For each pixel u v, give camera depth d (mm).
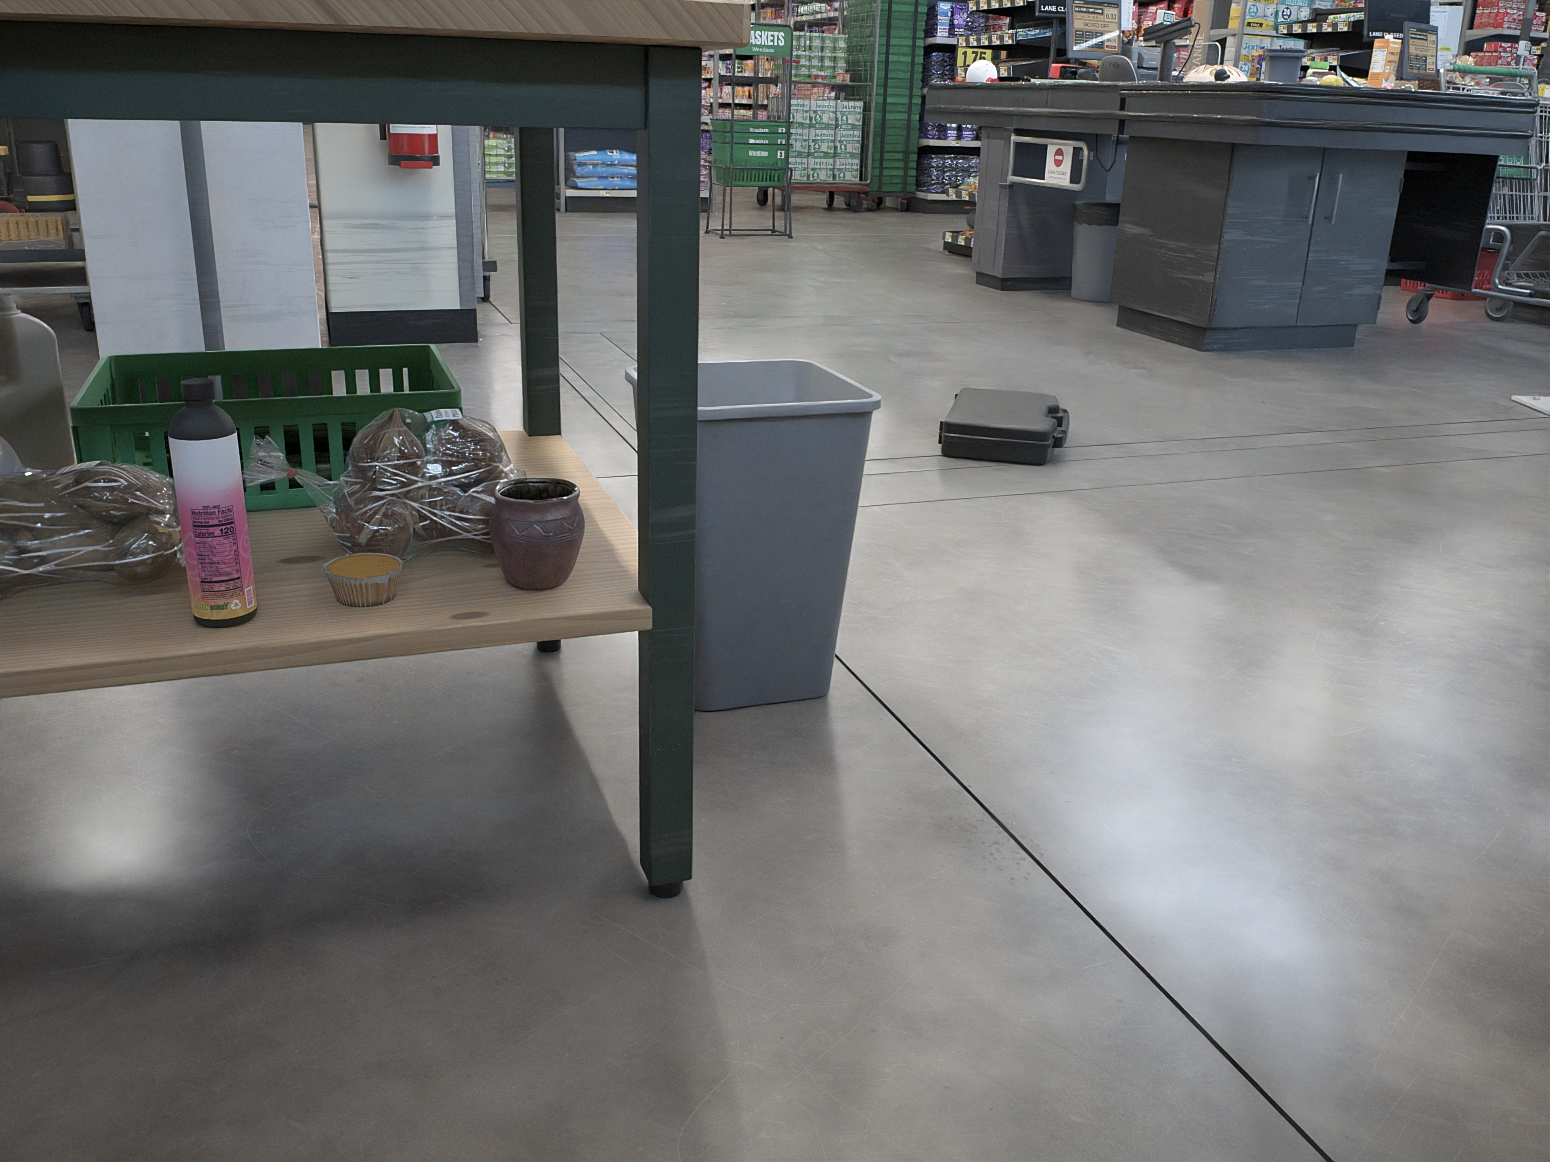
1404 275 4784
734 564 1626
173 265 2985
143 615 1119
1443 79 5005
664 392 1117
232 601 1093
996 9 6847
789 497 1614
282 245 3053
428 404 1424
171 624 1102
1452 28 7026
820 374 1781
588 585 1225
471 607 1163
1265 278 4377
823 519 1644
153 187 2916
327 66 950
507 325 4477
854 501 1653
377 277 3983
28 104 892
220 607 1090
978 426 2938
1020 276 5755
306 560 1263
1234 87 4008
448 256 4035
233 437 1062
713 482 1569
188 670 1055
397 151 3742
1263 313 4424
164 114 923
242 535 1088
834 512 1645
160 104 920
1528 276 5453
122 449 1334
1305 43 10925
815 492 1624
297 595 1175
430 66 974
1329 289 4488
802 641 1709
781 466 1592
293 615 1131
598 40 976
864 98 9527
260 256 3044
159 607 1137
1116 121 4703
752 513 1605
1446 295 6121
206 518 1061
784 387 1831
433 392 1422
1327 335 4628
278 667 1081
